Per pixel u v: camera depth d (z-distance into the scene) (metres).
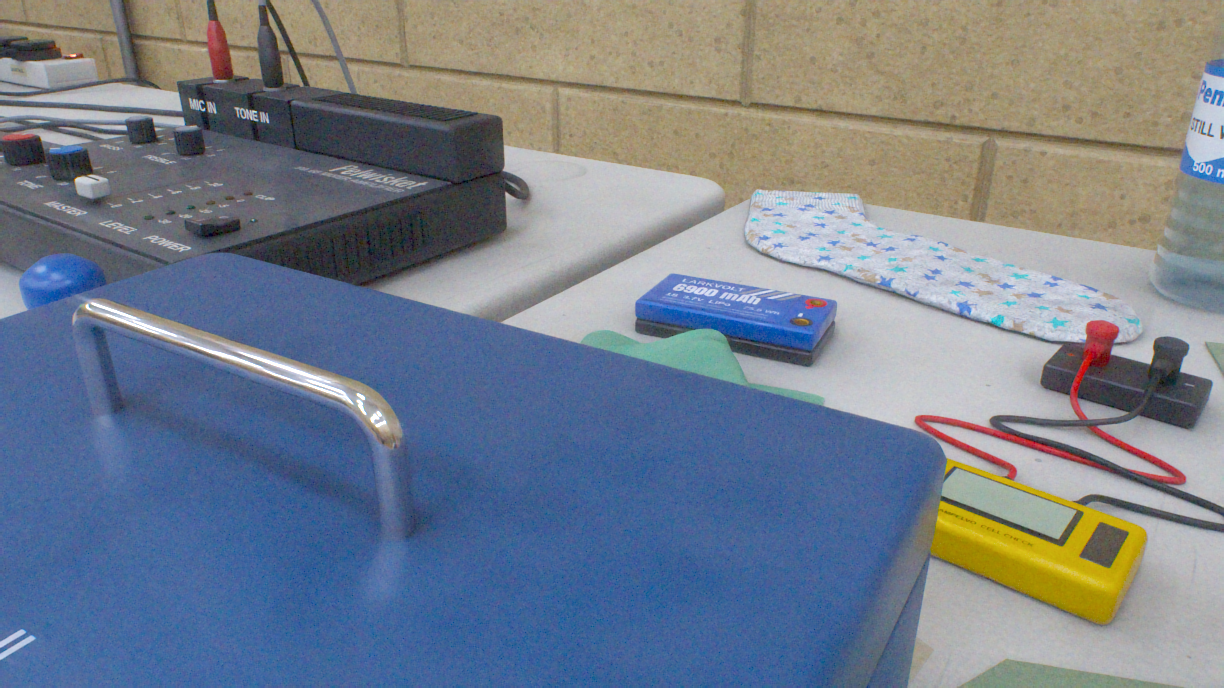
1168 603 0.282
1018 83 0.721
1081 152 0.713
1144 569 0.297
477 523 0.170
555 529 0.168
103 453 0.192
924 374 0.427
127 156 0.619
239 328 0.252
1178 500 0.333
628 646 0.141
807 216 0.635
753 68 0.841
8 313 0.492
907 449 0.194
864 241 0.584
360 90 1.145
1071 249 0.593
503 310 0.524
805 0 0.793
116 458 0.190
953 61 0.742
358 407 0.156
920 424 0.380
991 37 0.720
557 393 0.217
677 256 0.579
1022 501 0.303
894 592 0.171
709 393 0.217
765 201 0.669
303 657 0.138
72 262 0.350
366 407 0.156
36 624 0.145
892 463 0.189
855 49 0.783
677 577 0.156
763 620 0.146
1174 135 0.674
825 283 0.536
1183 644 0.266
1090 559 0.276
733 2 0.830
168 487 0.180
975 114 0.747
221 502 0.176
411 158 0.573
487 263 0.566
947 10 0.731
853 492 0.179
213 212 0.498
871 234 0.598
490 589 0.153
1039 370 0.431
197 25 1.286
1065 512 0.297
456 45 1.032
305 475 0.184
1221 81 0.464
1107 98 0.690
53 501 0.176
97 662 0.137
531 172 0.776
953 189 0.776
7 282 0.535
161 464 0.188
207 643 0.141
